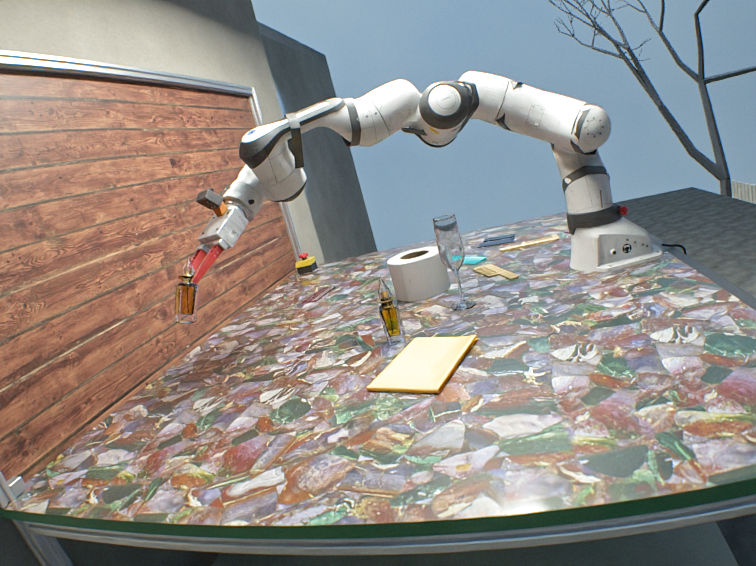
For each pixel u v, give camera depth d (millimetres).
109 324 1033
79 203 1003
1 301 777
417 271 1197
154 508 601
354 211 5394
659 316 767
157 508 600
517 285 1129
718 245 3023
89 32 1147
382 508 509
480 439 587
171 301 1262
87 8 1143
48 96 944
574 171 1056
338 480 579
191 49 1645
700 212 3939
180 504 600
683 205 4338
